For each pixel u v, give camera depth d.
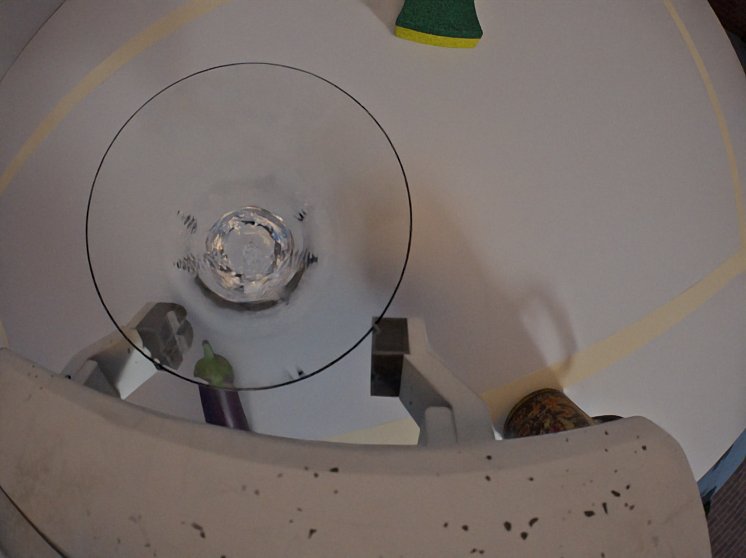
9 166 0.219
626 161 0.238
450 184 0.242
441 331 0.259
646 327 0.263
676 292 0.259
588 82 0.226
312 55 0.223
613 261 0.252
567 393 0.271
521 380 0.267
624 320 0.261
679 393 0.281
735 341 0.275
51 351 0.261
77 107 0.217
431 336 0.259
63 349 0.260
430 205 0.244
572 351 0.264
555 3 0.212
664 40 0.210
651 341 0.266
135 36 0.208
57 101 0.213
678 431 0.293
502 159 0.239
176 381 0.264
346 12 0.217
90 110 0.220
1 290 0.247
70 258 0.244
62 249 0.242
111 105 0.221
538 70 0.226
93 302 0.252
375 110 0.232
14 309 0.252
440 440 0.056
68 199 0.234
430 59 0.225
